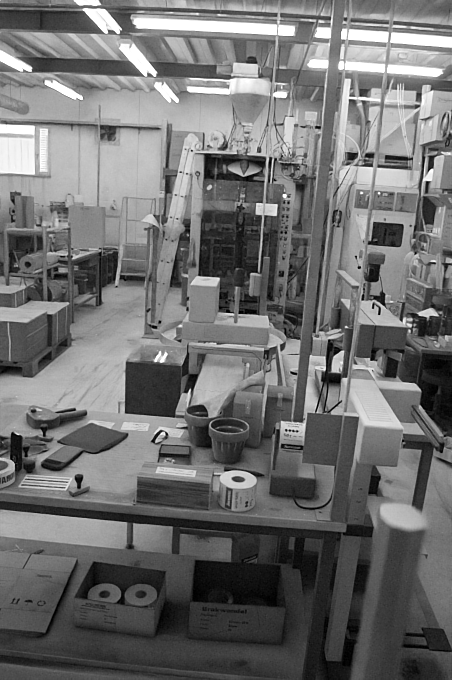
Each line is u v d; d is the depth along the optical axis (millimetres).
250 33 5682
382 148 7265
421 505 2461
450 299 5013
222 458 1957
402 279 6804
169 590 2238
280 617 1958
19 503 1712
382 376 3113
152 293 6894
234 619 1963
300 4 5218
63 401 4721
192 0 5175
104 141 10574
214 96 10272
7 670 223
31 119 10332
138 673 1857
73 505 1676
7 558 2324
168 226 7020
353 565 2028
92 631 1995
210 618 1964
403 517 282
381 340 2318
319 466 1989
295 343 7117
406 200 6726
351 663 2196
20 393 4831
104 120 10476
